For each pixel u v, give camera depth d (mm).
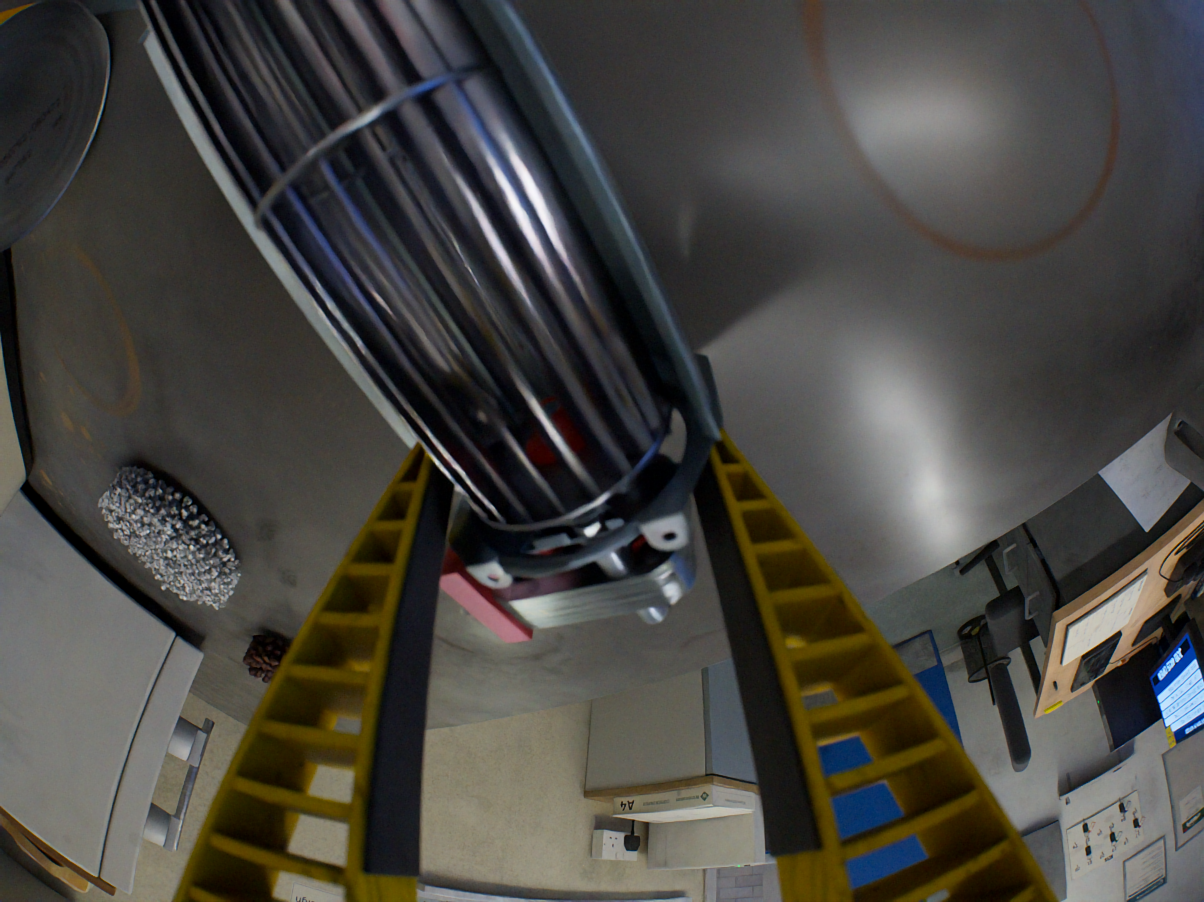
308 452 150
